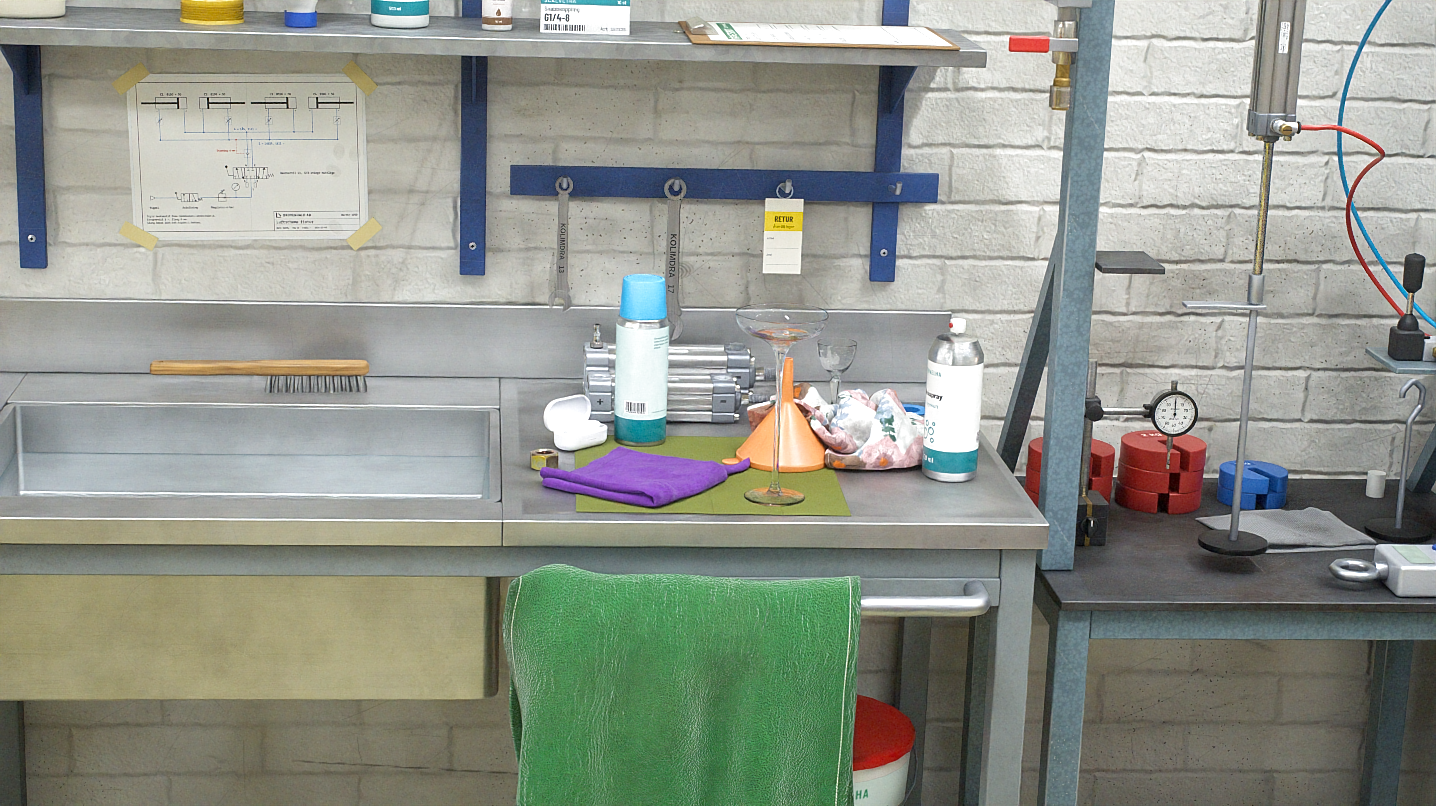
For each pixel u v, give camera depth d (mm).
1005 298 3400
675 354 3246
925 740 3554
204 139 3252
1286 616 2948
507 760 3507
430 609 2829
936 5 3292
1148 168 3372
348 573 2749
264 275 3305
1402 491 3194
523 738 2714
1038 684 3547
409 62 3251
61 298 3277
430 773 3502
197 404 3171
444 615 2832
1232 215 3398
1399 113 3383
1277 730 3597
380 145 3275
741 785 2733
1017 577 2815
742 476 2932
